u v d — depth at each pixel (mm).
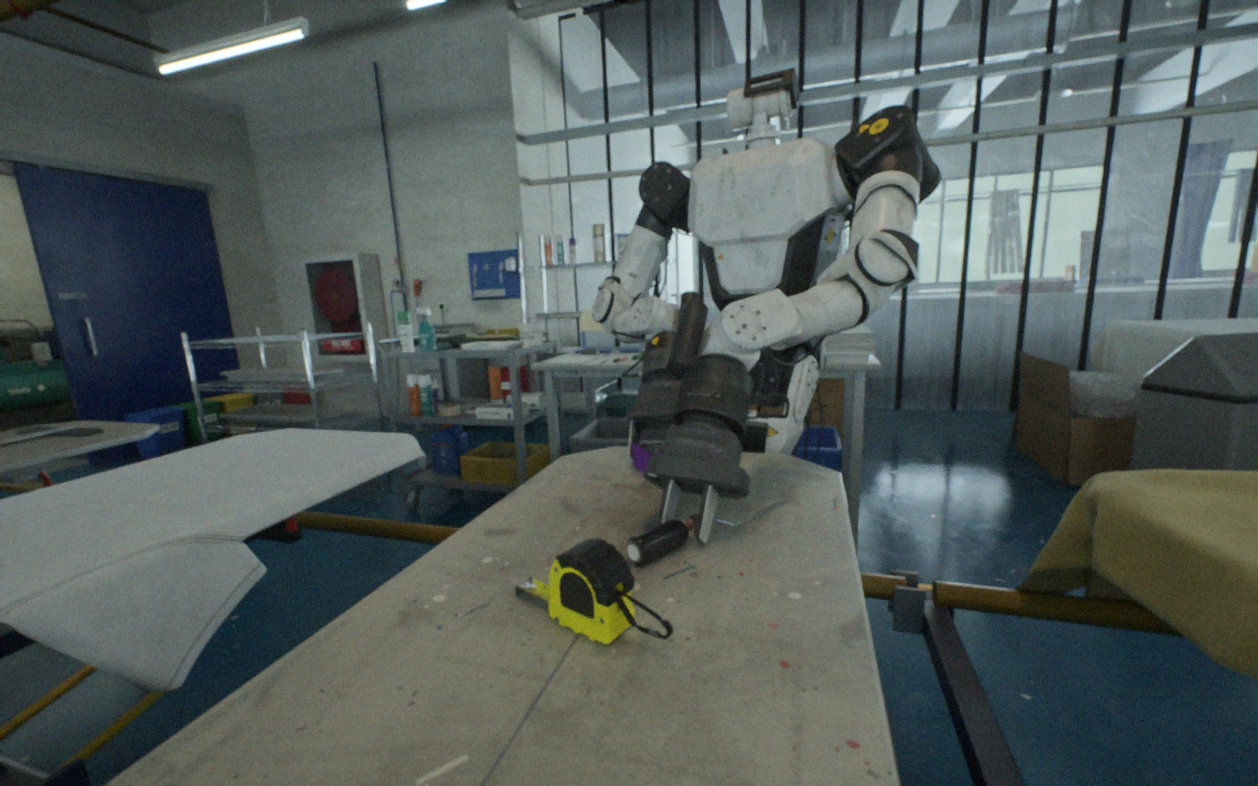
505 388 4612
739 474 595
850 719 354
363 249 5240
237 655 1832
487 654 436
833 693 377
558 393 3098
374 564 2422
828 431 2664
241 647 1874
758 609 479
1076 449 2873
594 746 343
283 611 2083
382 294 5268
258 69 5198
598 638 443
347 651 449
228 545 713
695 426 631
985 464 3307
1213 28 3167
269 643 1889
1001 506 2703
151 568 632
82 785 1246
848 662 407
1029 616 853
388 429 4981
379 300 5232
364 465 946
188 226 4822
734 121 1008
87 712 1602
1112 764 1272
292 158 5285
